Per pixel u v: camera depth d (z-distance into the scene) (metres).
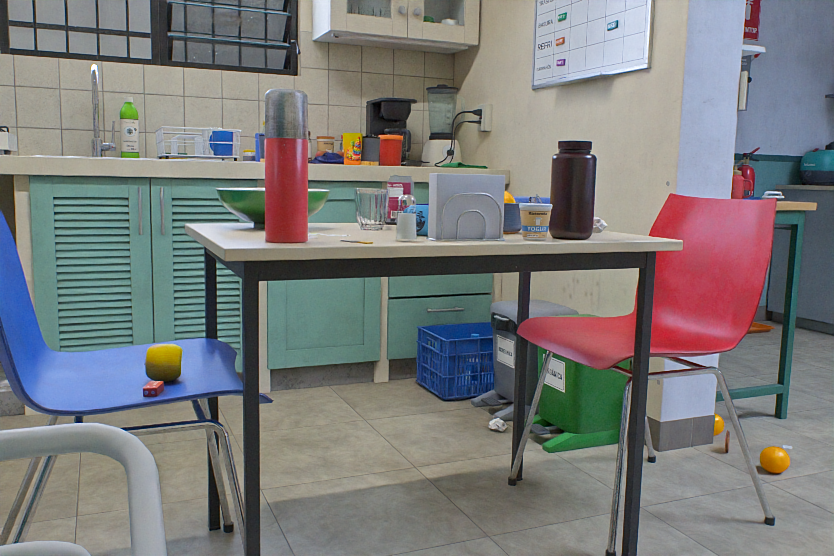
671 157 2.297
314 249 1.258
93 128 2.982
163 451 2.304
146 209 2.655
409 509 1.941
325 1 3.151
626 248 1.516
